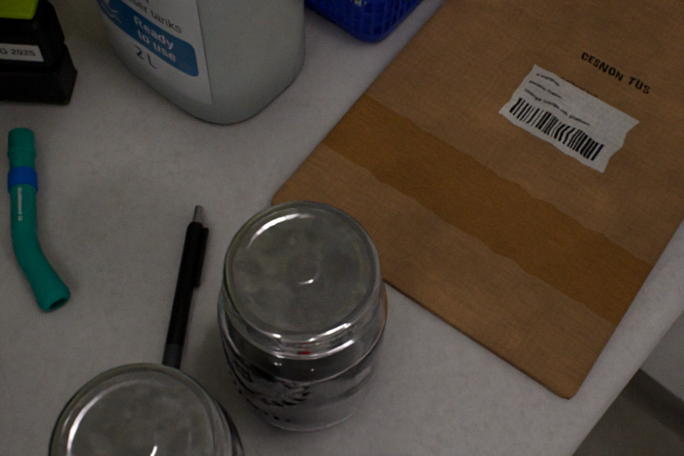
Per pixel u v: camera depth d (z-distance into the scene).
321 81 0.621
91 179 0.580
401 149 0.591
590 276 0.551
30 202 0.555
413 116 0.604
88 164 0.585
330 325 0.406
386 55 0.633
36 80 0.582
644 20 0.636
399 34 0.642
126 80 0.617
